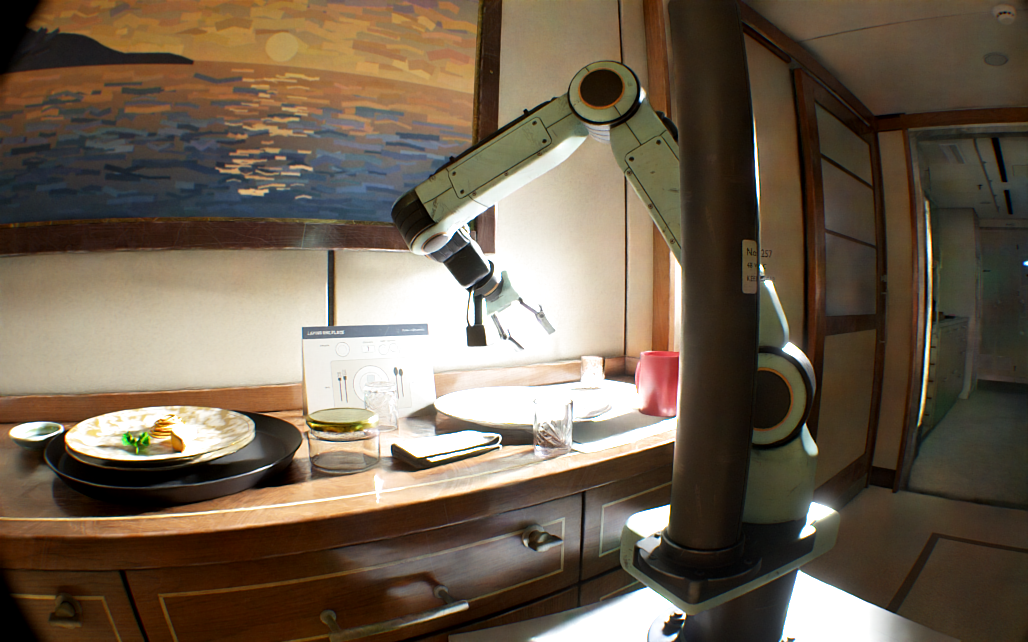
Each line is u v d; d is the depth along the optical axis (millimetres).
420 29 919
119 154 615
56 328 580
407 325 858
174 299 715
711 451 313
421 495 500
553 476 583
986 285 5521
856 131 2220
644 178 434
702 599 298
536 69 1111
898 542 1839
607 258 1261
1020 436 2915
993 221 4609
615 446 680
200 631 360
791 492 370
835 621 472
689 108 311
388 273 945
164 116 656
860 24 1531
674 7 312
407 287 969
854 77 2038
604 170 1243
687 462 323
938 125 2095
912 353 2356
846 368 2160
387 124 901
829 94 2007
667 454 700
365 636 423
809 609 510
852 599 510
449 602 493
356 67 853
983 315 5581
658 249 1339
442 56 953
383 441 684
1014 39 1162
